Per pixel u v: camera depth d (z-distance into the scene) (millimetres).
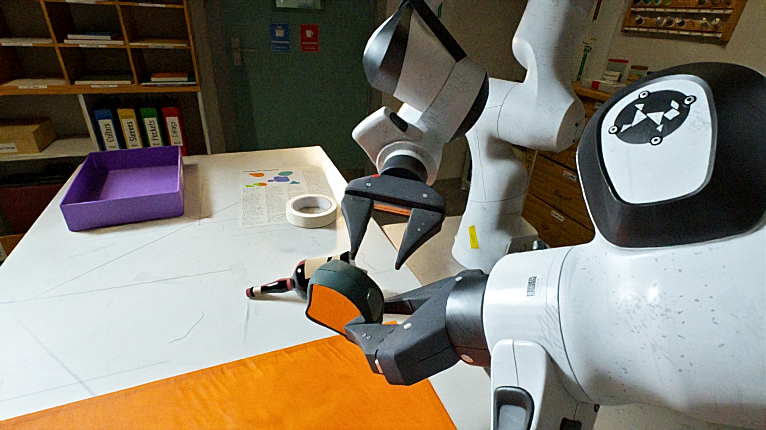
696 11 1729
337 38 2403
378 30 498
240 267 625
